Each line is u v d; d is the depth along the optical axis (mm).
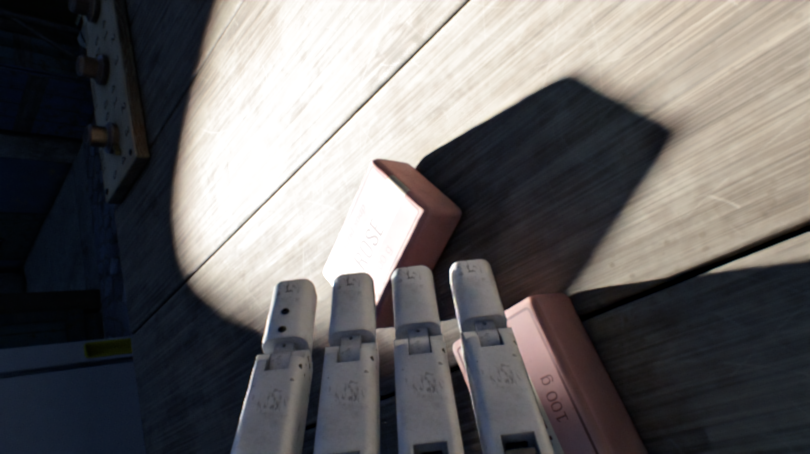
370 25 337
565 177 241
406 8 315
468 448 277
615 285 224
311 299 181
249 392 147
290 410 140
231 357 457
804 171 179
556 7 245
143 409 598
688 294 204
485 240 271
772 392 184
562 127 242
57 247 4075
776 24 186
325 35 371
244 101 449
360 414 136
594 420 201
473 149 278
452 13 292
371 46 336
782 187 183
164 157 569
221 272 473
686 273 207
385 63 327
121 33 640
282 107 408
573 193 238
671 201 209
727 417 194
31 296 3068
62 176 3914
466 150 281
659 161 212
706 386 199
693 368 202
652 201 214
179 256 537
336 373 149
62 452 877
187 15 534
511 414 132
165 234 564
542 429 128
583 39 236
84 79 3223
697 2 203
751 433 189
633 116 220
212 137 490
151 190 594
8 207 4066
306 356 160
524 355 221
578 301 235
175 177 548
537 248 250
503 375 143
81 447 896
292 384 147
